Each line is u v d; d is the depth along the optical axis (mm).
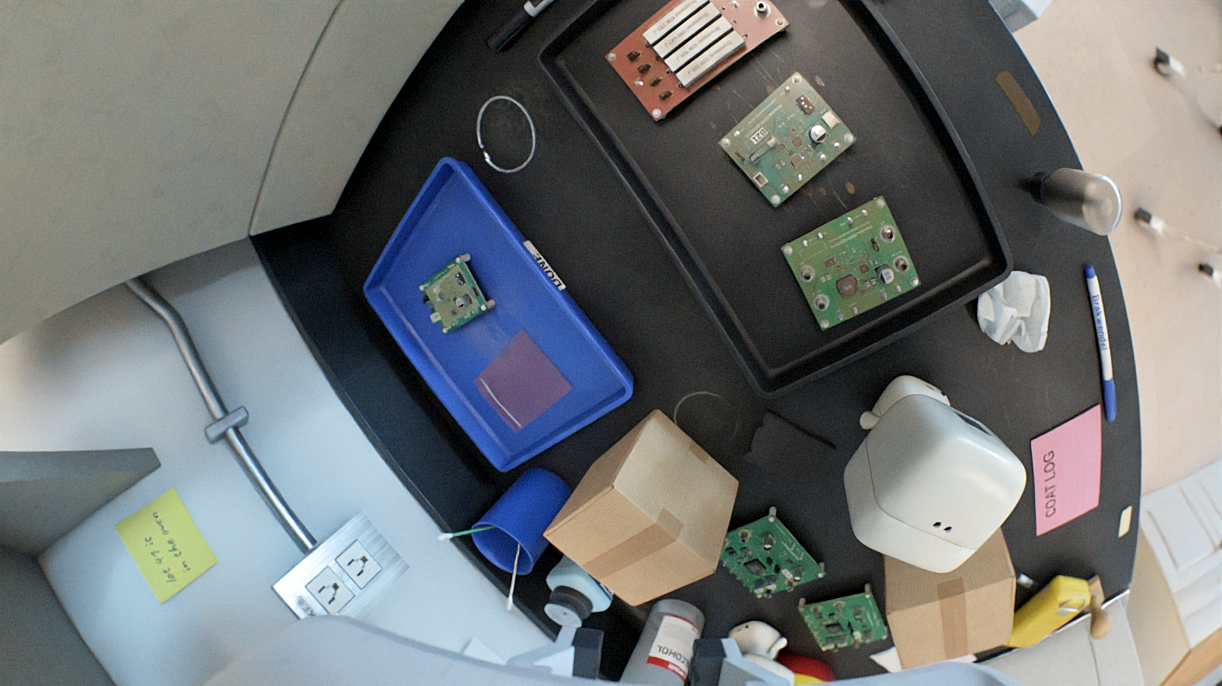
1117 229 680
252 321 378
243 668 55
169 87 142
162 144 168
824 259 266
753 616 435
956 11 182
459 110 344
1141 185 590
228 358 340
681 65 246
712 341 336
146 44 105
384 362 469
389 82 311
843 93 235
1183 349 612
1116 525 224
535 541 389
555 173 334
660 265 330
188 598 205
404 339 448
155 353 273
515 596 437
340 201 442
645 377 371
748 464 364
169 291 305
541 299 378
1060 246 204
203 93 170
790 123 244
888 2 200
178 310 309
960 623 221
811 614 386
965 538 177
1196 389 591
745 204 287
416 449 447
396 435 437
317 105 270
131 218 182
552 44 274
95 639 105
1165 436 702
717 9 223
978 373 260
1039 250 213
